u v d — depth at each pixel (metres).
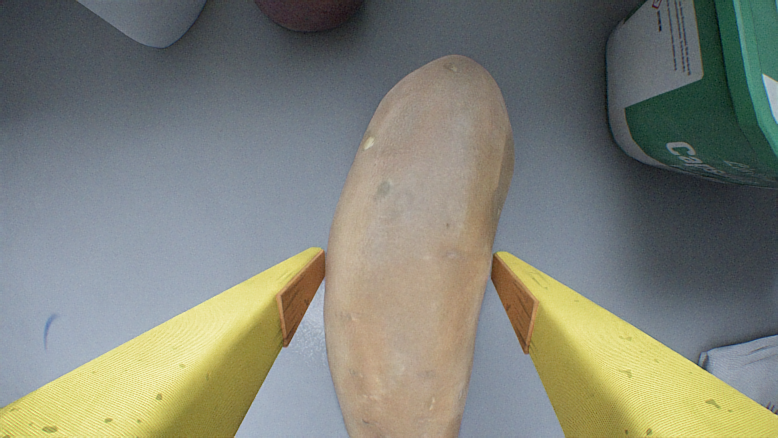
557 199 0.187
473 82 0.109
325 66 0.183
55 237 0.197
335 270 0.096
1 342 0.212
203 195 0.191
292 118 0.186
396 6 0.179
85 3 0.106
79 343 0.205
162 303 0.199
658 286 0.191
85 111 0.187
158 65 0.184
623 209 0.187
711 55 0.081
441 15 0.179
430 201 0.091
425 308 0.087
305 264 0.096
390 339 0.086
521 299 0.078
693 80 0.095
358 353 0.088
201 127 0.187
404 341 0.086
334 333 0.094
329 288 0.099
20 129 0.189
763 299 0.190
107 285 0.199
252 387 0.057
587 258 0.190
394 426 0.083
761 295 0.190
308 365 0.199
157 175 0.191
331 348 0.096
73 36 0.181
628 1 0.173
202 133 0.188
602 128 0.183
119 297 0.199
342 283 0.092
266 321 0.066
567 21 0.176
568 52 0.179
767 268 0.188
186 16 0.169
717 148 0.098
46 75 0.184
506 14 0.177
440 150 0.097
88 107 0.187
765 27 0.062
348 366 0.090
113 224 0.194
